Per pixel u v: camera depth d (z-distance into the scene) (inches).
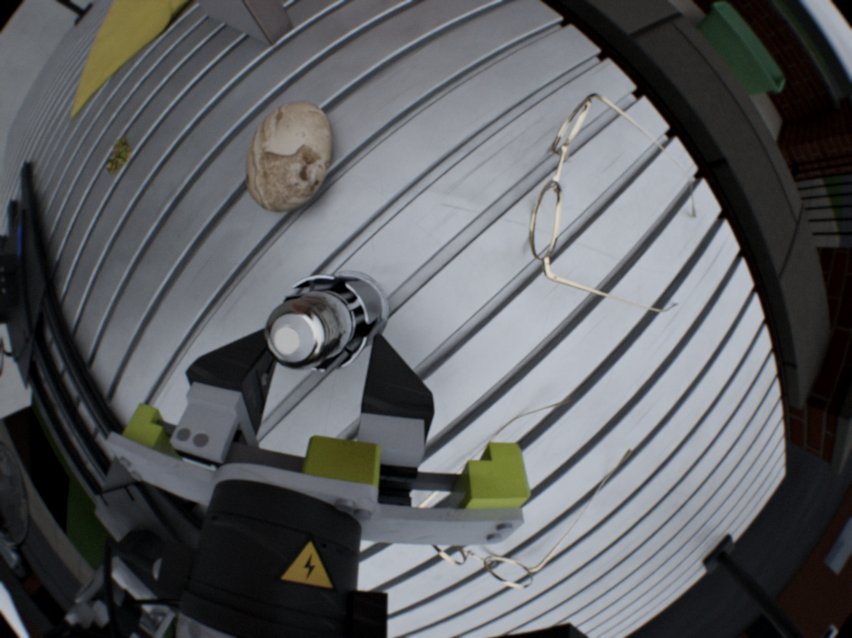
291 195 6.95
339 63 7.68
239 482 3.20
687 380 9.13
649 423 9.25
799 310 13.24
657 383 9.08
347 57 7.66
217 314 8.47
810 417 13.65
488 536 4.17
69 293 8.11
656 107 14.75
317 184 7.25
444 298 8.59
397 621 10.12
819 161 23.23
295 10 7.25
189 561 2.50
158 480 3.69
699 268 8.68
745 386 9.33
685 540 10.26
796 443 16.62
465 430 9.03
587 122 8.07
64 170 7.32
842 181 36.86
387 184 8.21
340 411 8.88
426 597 10.32
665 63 11.21
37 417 39.70
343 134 8.00
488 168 8.22
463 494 4.16
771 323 16.28
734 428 9.55
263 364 5.30
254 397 4.94
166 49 7.03
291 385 8.76
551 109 8.02
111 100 7.12
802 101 22.87
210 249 8.24
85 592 2.94
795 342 13.52
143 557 2.56
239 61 7.46
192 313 8.44
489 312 9.14
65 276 8.01
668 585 10.79
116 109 7.24
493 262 8.52
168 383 8.67
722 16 20.90
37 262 6.82
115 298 8.39
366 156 8.10
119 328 8.40
